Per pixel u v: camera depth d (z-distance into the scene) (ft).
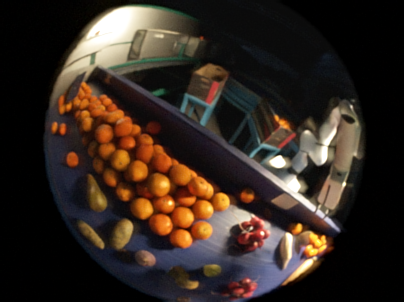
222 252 0.896
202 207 1.040
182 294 0.406
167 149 1.527
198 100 4.788
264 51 64.019
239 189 1.502
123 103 1.777
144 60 3.474
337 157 0.668
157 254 0.711
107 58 2.131
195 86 4.453
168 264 0.671
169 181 1.100
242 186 1.506
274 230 1.201
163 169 1.056
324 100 30.845
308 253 0.781
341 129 0.589
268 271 0.727
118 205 0.872
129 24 1.755
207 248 0.897
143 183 0.985
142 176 0.949
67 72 0.920
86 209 0.648
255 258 0.884
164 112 1.487
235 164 1.392
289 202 1.277
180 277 0.555
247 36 62.722
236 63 12.586
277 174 2.775
